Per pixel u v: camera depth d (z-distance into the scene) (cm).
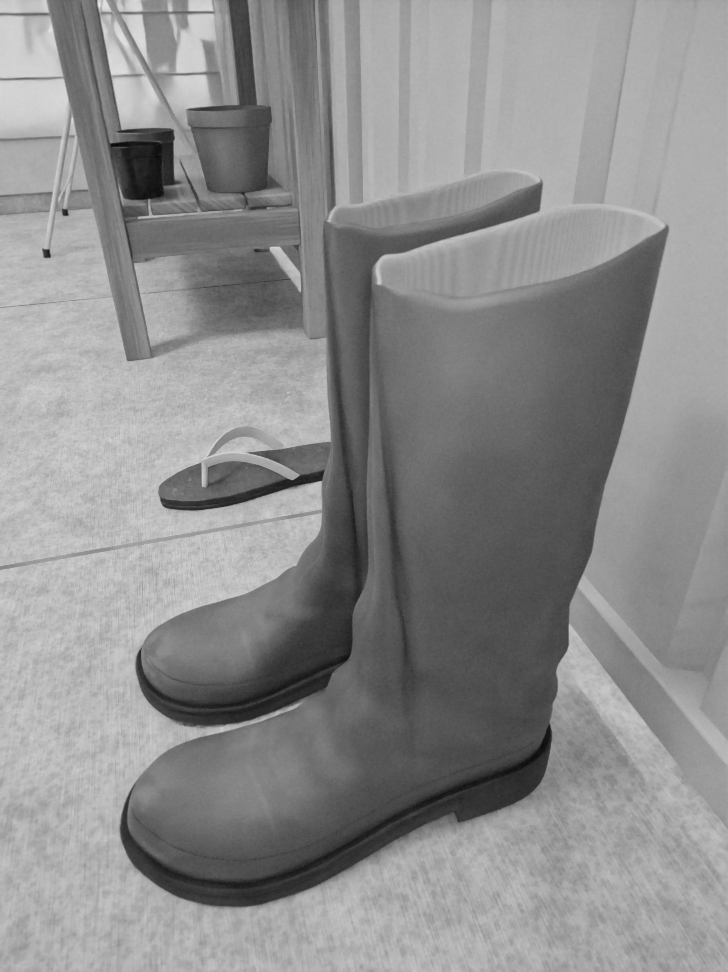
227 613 54.8
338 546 49.5
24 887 42.4
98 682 56.2
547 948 38.9
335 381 43.3
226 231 109.6
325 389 104.3
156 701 51.6
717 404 37.8
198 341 123.0
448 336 26.7
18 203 228.3
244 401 101.3
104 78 149.4
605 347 28.2
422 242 36.4
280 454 84.7
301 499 78.7
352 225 36.7
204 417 97.1
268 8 139.0
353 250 37.3
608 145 45.6
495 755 43.0
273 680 52.4
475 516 31.6
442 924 40.1
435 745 40.6
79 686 55.9
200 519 75.7
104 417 97.7
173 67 219.9
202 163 113.6
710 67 34.5
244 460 76.8
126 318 111.8
